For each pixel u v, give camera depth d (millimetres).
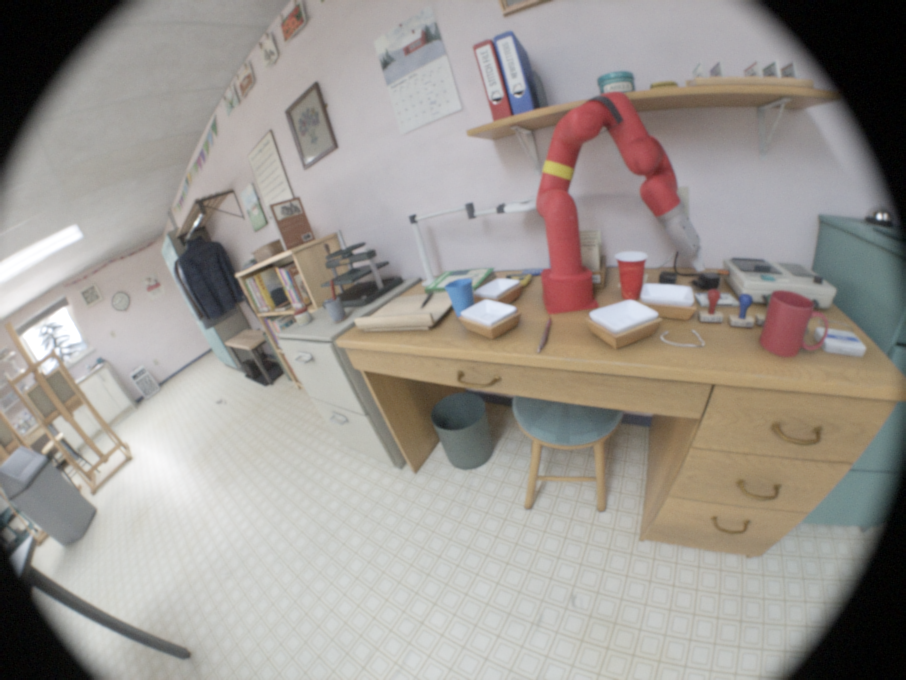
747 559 512
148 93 812
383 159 1067
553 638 576
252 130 1311
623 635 515
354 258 1168
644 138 442
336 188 1277
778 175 424
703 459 454
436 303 878
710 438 425
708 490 479
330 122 1062
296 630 709
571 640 555
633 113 420
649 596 577
